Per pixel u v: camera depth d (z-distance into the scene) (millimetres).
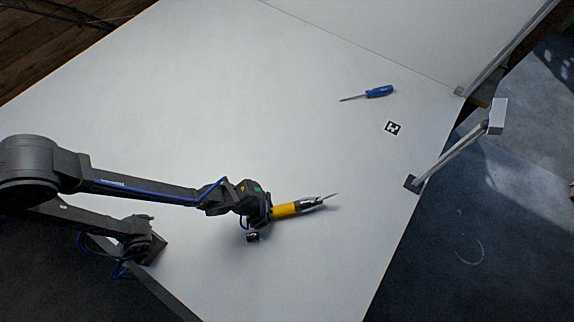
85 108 1089
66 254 1686
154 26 1324
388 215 912
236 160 995
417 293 1625
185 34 1302
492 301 1614
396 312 1577
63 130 1039
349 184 961
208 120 1074
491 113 583
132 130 1046
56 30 1962
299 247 858
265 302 785
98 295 1586
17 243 1710
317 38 1308
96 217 571
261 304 782
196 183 950
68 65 1194
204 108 1101
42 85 1139
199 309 773
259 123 1073
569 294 1640
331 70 1213
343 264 837
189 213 901
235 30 1322
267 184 954
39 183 351
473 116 2245
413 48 1144
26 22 1799
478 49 1003
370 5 1111
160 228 876
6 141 359
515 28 892
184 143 1024
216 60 1227
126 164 979
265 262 835
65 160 396
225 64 1216
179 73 1186
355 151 1023
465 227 1816
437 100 1146
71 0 1944
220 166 983
